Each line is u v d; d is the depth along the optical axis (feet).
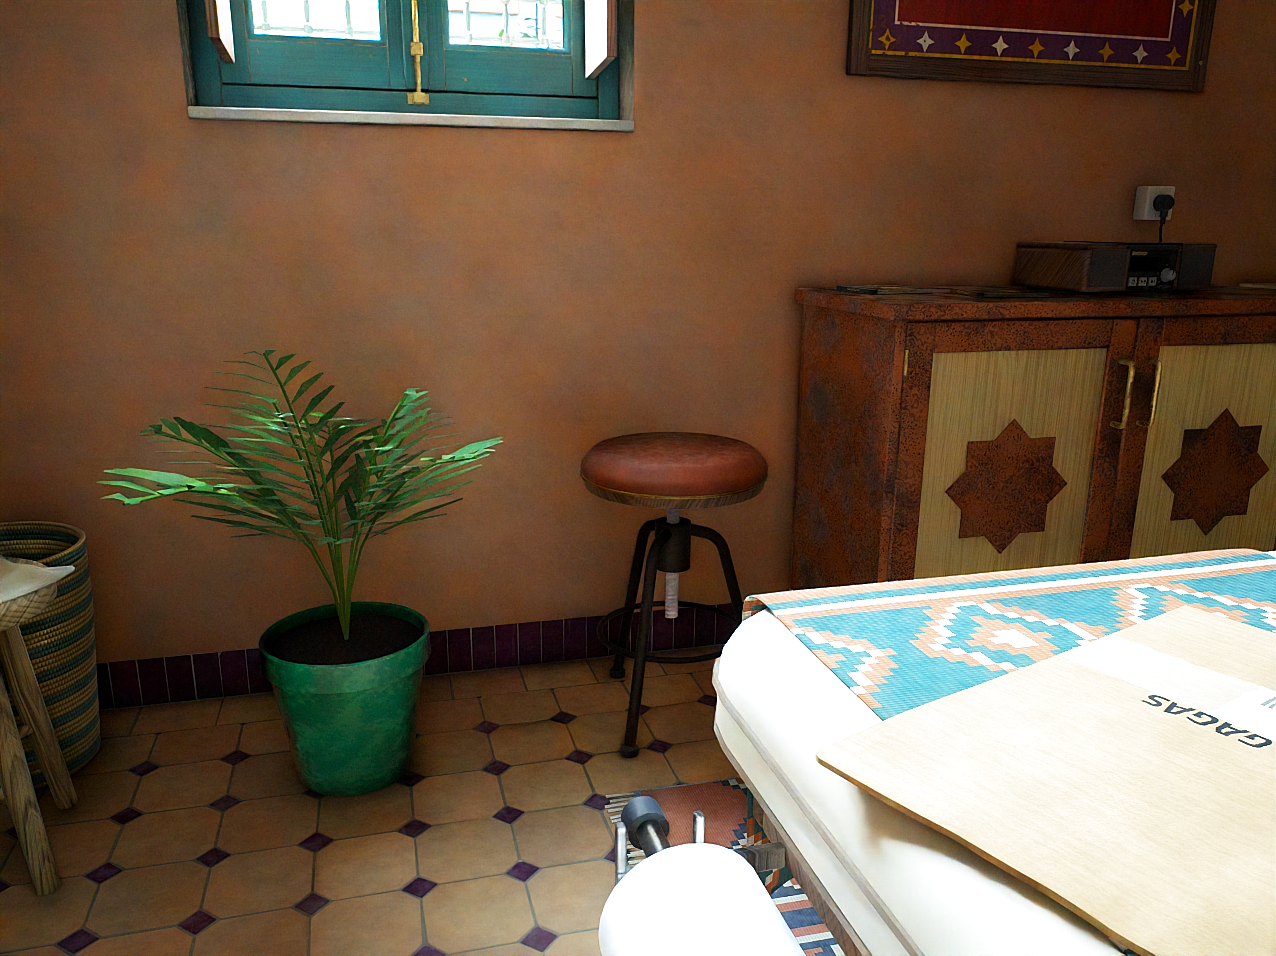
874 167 6.825
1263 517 6.831
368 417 6.384
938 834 1.225
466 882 4.793
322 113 5.822
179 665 6.482
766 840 2.216
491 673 6.994
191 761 5.836
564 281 6.482
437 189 6.136
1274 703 1.516
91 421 5.972
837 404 6.497
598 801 5.464
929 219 7.031
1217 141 7.467
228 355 6.073
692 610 7.351
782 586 7.496
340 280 6.127
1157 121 7.294
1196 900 1.068
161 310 5.912
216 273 5.937
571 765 5.826
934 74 6.685
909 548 6.124
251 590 6.480
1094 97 7.113
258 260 5.977
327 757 5.365
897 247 7.023
